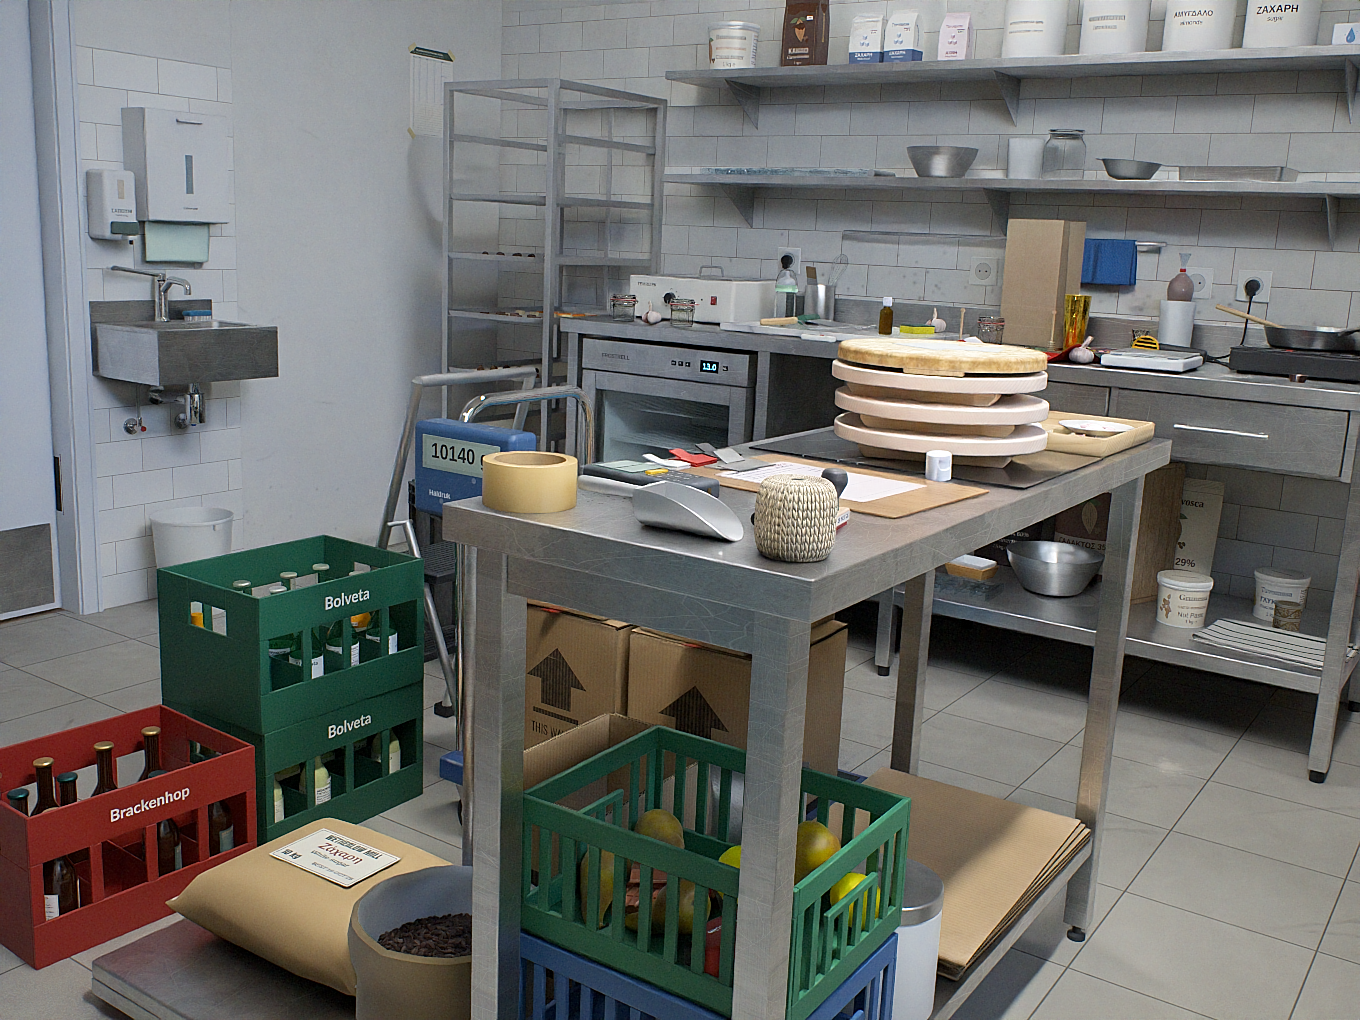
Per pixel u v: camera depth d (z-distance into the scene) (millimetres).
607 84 4620
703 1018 1358
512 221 4961
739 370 3682
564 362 4840
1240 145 3481
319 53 4199
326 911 1848
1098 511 3688
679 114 4467
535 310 4696
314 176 4256
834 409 4139
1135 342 3347
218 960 1930
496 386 5129
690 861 1342
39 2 3476
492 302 5041
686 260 4537
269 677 2448
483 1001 1467
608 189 4628
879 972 1504
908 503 1455
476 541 1341
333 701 2455
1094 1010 2043
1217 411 2960
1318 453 2853
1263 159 3455
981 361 1658
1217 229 3544
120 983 1877
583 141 4154
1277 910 2384
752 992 1247
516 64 4840
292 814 2483
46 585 3780
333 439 4490
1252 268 3508
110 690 3215
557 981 1474
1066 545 3668
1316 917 2365
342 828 2086
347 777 2517
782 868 1222
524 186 4902
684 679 2228
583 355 3994
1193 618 3275
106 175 3567
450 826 2570
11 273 3560
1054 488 1625
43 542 3753
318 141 4248
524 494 1327
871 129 4075
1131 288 3696
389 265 4580
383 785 2605
